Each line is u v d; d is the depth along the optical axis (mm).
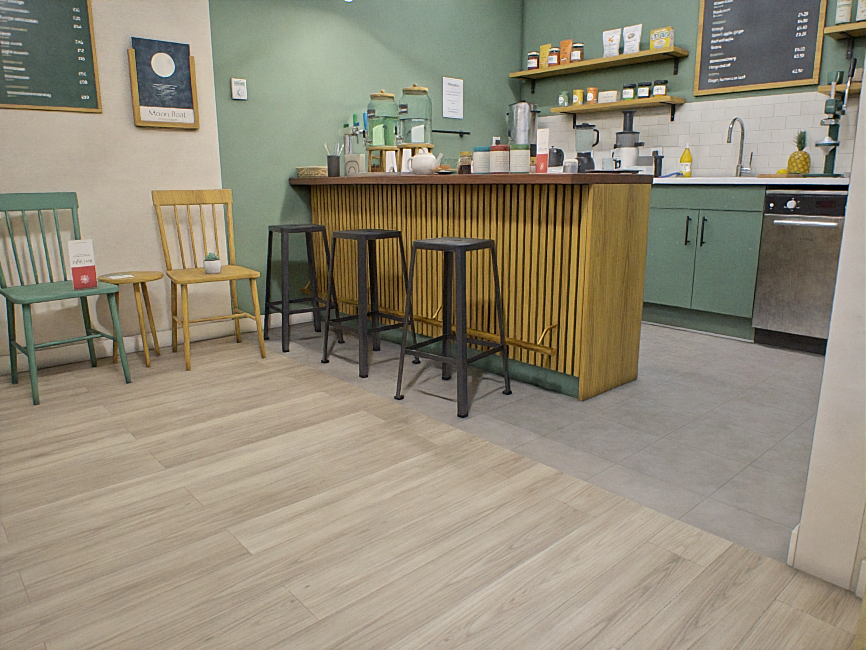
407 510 1685
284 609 1289
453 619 1259
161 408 2455
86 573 1404
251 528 1596
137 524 1612
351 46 3873
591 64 4254
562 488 1801
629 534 1560
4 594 1326
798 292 3130
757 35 3595
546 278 2553
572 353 2517
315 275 3600
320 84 3773
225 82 3381
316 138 3818
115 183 3094
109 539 1542
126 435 2189
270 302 3504
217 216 3480
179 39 3181
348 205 3552
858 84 3100
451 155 4595
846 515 1311
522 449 2067
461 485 1823
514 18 4800
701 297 3536
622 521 1621
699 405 2460
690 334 3607
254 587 1360
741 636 1198
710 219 3426
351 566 1437
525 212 2599
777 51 3529
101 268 3116
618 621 1248
